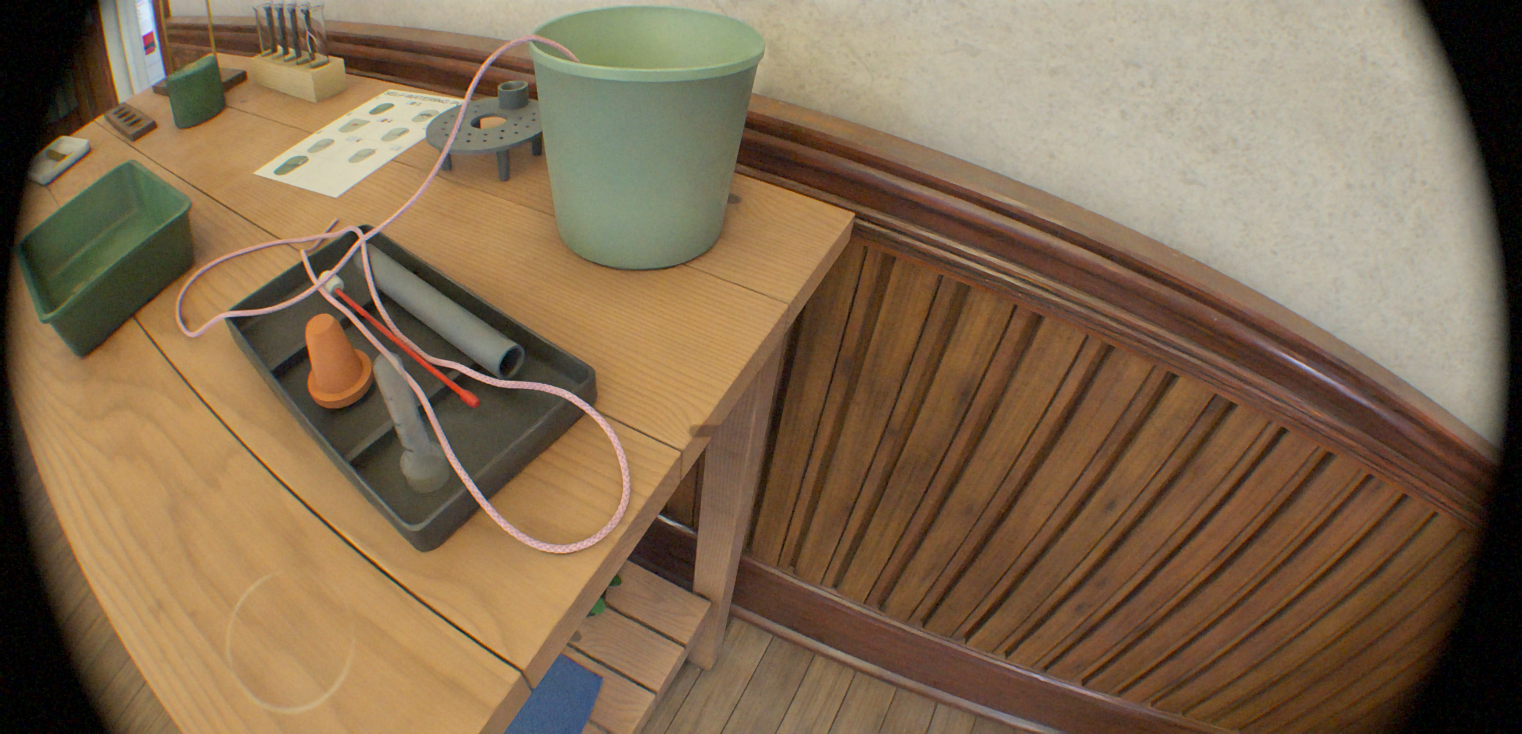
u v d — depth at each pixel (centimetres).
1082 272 53.1
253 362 32.0
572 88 34.2
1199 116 42.0
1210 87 40.1
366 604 24.6
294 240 42.2
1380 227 37.2
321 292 36.4
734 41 42.3
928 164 53.3
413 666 23.1
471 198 48.6
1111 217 50.9
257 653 21.3
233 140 54.8
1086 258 51.1
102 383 29.2
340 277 39.6
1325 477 51.1
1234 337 47.9
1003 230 53.2
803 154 57.4
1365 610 56.3
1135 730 92.0
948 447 73.7
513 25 64.8
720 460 67.6
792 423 81.8
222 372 32.3
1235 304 46.2
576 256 44.4
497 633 25.1
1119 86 44.1
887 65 52.1
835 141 55.1
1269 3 33.4
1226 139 41.7
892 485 80.9
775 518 95.8
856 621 103.2
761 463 89.7
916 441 74.7
